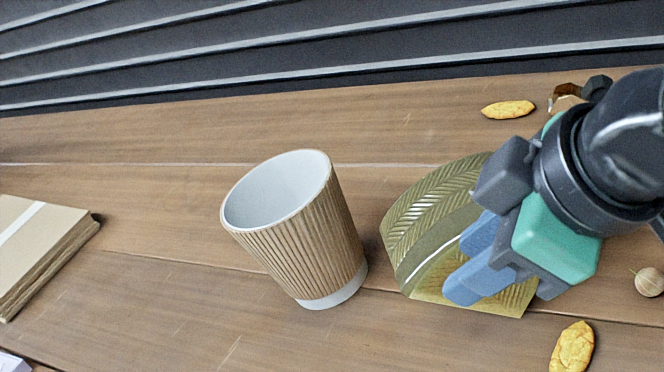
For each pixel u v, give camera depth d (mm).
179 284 772
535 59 928
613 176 285
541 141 315
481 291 378
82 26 1396
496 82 808
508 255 320
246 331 666
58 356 767
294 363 608
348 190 770
